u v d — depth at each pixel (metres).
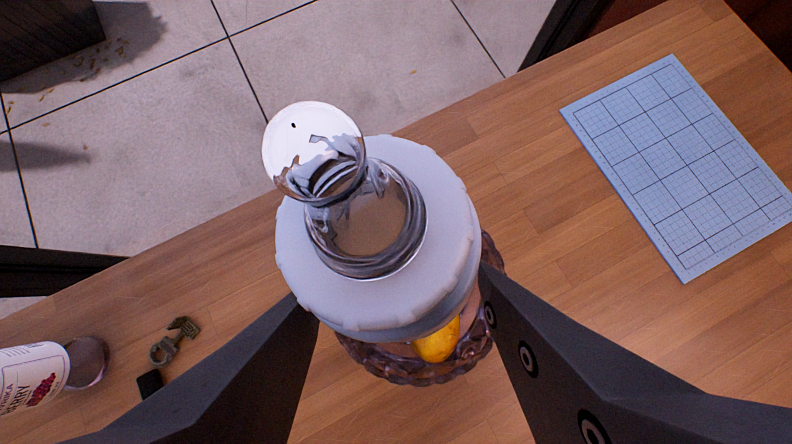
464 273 0.076
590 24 0.854
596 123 0.462
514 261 0.420
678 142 0.453
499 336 0.088
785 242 0.421
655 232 0.424
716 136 0.455
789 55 1.512
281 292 0.415
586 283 0.412
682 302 0.405
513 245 0.425
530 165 0.452
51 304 0.416
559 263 0.419
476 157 0.456
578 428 0.056
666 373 0.052
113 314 0.412
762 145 0.454
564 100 0.475
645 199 0.434
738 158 0.446
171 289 0.418
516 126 0.466
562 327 0.066
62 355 0.343
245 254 0.428
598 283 0.412
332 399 0.385
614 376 0.052
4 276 0.673
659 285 0.410
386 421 0.378
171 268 0.425
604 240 0.425
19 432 0.381
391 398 0.384
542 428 0.070
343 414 0.381
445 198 0.067
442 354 0.294
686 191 0.436
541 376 0.067
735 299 0.405
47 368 0.325
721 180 0.439
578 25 0.840
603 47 0.496
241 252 0.428
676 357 0.390
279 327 0.076
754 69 0.483
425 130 0.467
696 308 0.403
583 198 0.439
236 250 0.429
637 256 0.419
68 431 0.381
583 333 0.063
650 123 0.461
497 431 0.374
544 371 0.065
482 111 0.473
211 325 0.407
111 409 0.386
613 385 0.050
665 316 0.401
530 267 0.418
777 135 0.457
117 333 0.406
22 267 0.709
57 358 0.337
